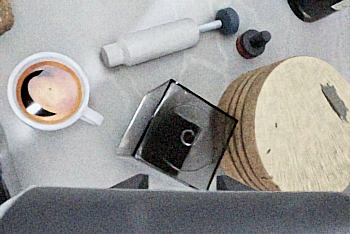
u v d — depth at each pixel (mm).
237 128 299
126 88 337
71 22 322
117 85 333
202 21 381
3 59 294
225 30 369
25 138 294
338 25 473
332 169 306
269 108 284
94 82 325
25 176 291
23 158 292
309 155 296
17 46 300
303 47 439
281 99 290
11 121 291
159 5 362
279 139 284
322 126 307
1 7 258
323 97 311
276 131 284
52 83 268
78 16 325
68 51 318
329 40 462
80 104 269
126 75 338
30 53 304
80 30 325
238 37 392
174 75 359
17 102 252
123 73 337
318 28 455
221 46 387
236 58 394
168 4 366
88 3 331
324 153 304
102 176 318
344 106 323
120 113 331
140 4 353
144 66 347
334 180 305
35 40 307
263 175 282
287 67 297
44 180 297
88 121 294
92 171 314
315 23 454
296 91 298
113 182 321
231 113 312
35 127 248
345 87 325
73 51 320
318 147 302
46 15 313
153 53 325
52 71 269
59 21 317
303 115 298
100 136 321
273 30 422
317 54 448
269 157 278
